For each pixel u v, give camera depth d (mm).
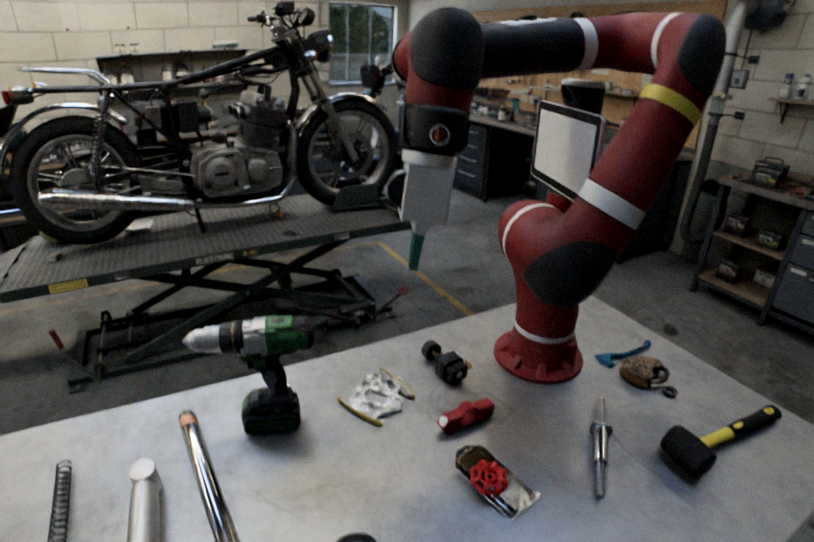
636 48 669
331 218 2590
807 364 2384
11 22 3023
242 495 679
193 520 627
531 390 940
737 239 2879
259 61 4082
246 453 761
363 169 2661
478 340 1108
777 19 2679
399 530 639
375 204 2745
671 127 601
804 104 2767
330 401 897
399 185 585
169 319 2701
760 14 2701
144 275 1989
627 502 676
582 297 710
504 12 5160
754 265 3282
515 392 935
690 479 710
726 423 831
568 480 724
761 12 2691
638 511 659
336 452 777
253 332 724
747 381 2252
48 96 3327
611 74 4095
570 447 793
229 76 4007
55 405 1940
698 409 872
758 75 2979
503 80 5457
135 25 3443
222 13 3744
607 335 1133
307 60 2113
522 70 696
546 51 674
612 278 3404
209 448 763
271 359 761
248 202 2316
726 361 2424
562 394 928
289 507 666
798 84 2673
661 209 3643
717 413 858
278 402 789
